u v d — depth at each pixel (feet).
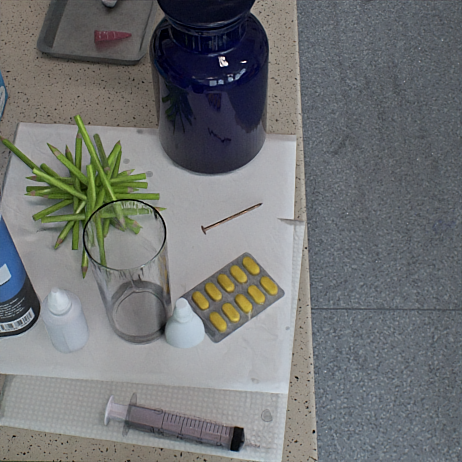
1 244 2.414
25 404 2.647
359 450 5.475
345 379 5.723
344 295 6.041
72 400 2.648
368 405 5.624
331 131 6.782
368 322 5.927
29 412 2.634
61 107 3.250
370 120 6.821
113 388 2.661
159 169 3.079
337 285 6.084
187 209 2.984
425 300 5.994
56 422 2.613
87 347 2.735
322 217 6.378
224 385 2.649
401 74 7.049
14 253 2.514
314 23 7.382
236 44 2.697
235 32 2.653
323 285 6.089
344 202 6.437
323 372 5.755
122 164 3.098
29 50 3.407
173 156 3.034
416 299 6.001
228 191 3.016
